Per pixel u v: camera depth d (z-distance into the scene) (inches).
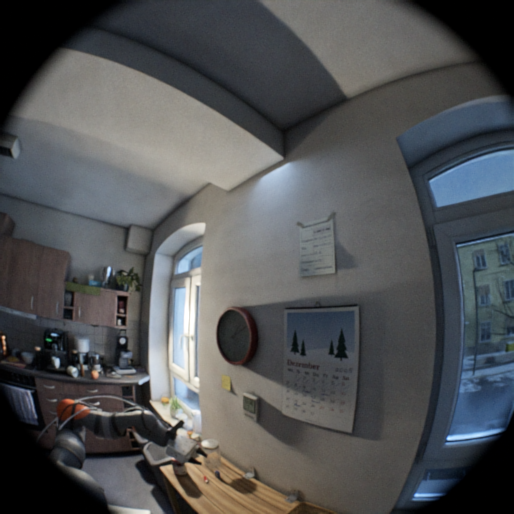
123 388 57.05
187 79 22.84
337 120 30.79
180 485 20.99
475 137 19.25
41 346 47.37
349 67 22.99
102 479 26.31
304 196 33.28
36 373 32.36
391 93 23.50
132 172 49.97
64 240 64.53
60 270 54.06
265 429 28.97
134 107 22.83
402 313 20.06
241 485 23.93
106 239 80.88
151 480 37.26
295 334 29.30
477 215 19.57
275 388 29.80
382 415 18.03
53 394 34.87
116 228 85.26
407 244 21.03
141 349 82.01
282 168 38.17
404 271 20.83
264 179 41.24
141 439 45.48
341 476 17.72
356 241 25.87
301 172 34.64
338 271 26.96
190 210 64.41
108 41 12.11
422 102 19.71
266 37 19.21
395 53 17.61
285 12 14.69
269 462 26.31
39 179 39.96
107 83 16.81
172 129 29.16
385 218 23.45
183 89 22.23
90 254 74.06
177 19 14.12
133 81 18.21
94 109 20.34
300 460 22.88
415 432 14.31
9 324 36.25
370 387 20.31
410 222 21.05
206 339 45.16
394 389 18.22
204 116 27.36
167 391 74.30
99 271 76.52
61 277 54.05
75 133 29.97
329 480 18.49
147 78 18.47
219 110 27.00
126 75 16.81
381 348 20.81
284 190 36.71
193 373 61.97
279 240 35.34
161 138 30.80
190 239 78.20
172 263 89.42
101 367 63.86
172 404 61.11
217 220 50.78
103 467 32.83
